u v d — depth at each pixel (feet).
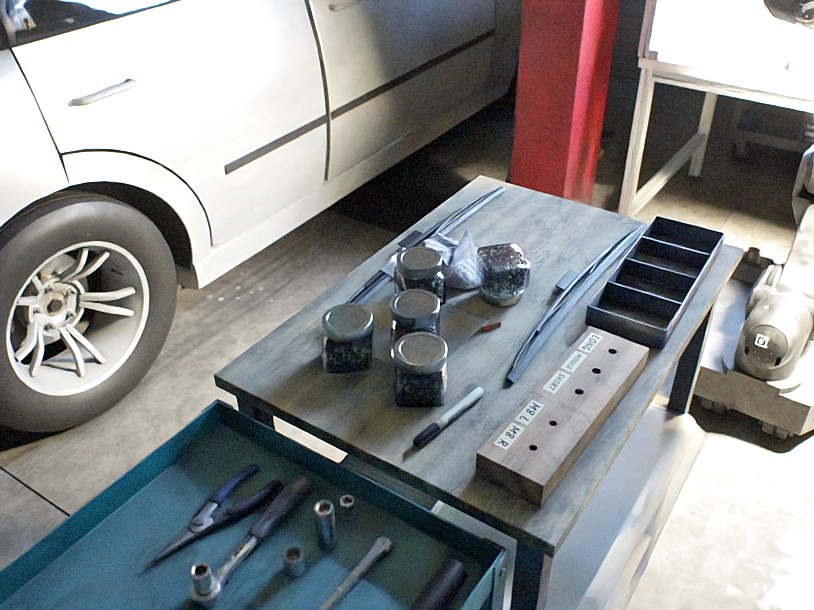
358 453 3.231
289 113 8.084
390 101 9.549
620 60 15.573
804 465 6.860
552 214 4.772
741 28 8.806
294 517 3.095
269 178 8.185
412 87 9.848
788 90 7.399
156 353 7.720
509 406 3.400
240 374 3.595
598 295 3.907
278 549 2.973
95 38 6.277
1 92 5.738
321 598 2.800
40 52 5.948
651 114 13.314
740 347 6.917
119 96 6.470
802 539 6.228
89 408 7.217
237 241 8.284
